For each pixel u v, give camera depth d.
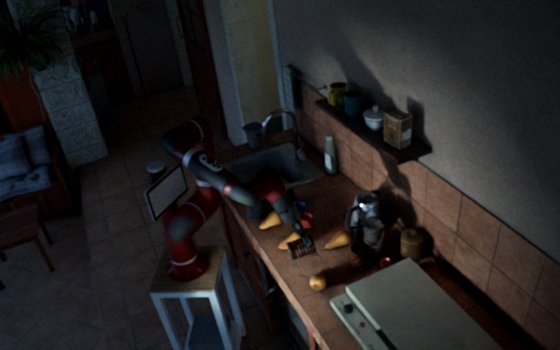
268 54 4.412
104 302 3.223
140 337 2.935
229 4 3.616
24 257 4.186
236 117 4.396
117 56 5.907
